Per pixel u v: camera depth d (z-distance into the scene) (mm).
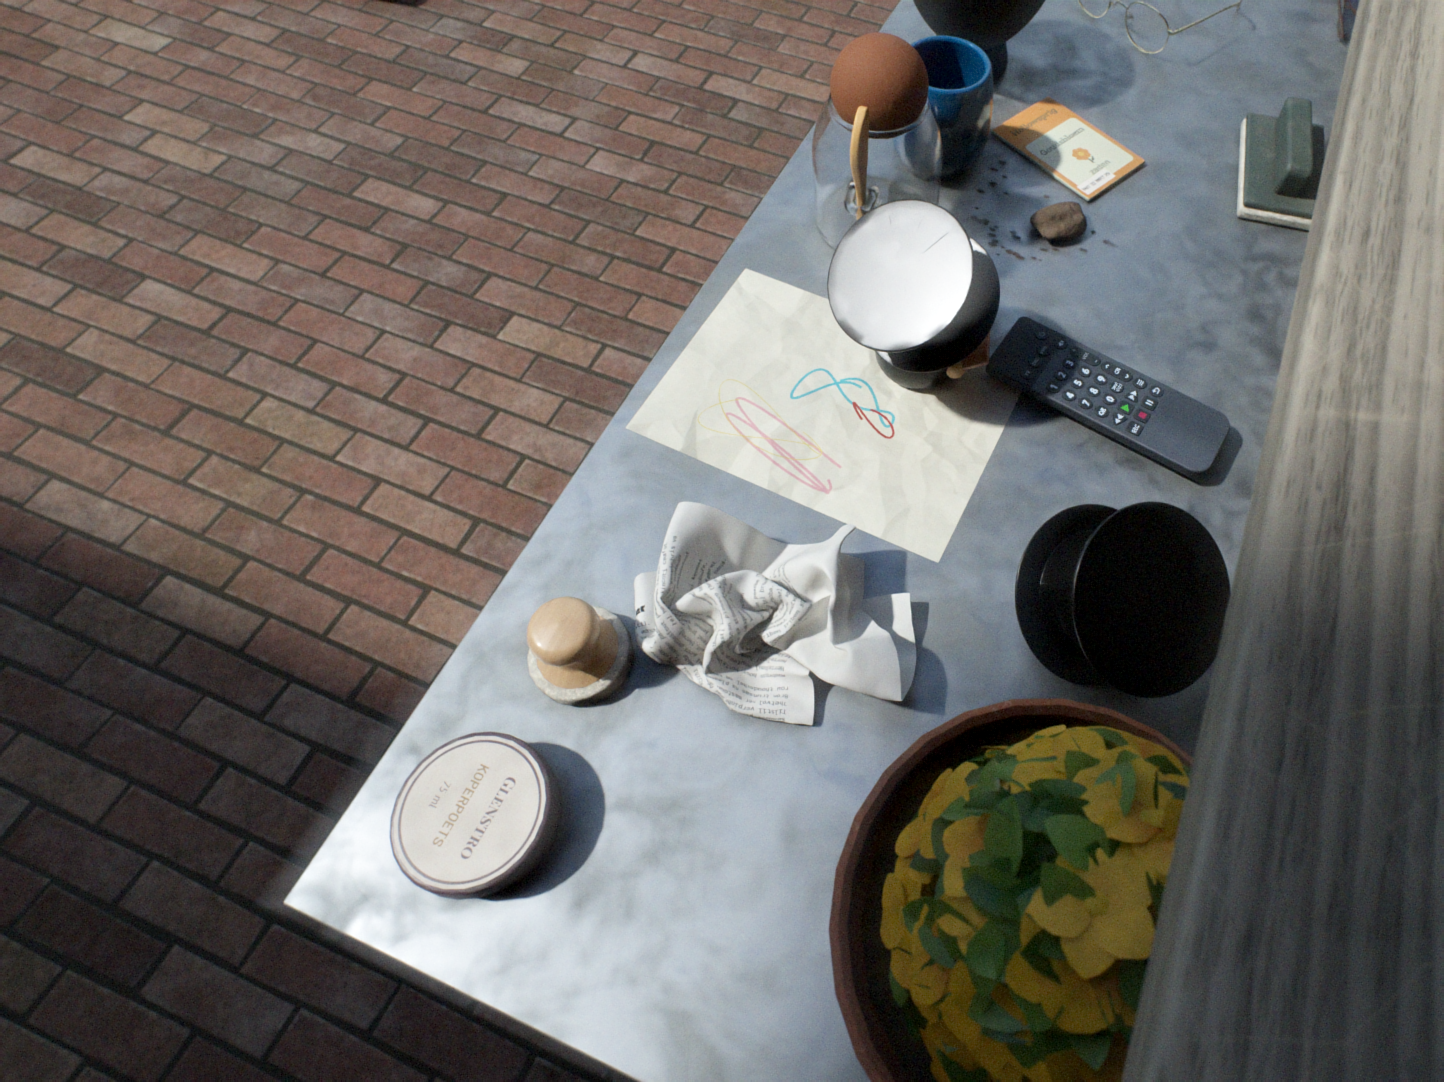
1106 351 690
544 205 1955
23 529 1518
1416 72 341
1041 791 278
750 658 553
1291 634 222
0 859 1260
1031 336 666
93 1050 1151
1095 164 791
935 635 568
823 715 539
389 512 1560
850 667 512
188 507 1550
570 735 528
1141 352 690
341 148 2027
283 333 1752
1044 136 808
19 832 1280
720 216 1953
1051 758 297
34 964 1198
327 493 1574
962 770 337
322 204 1935
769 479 622
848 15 2348
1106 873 249
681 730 532
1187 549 478
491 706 535
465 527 1550
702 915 481
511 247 1889
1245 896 191
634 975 466
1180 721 545
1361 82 337
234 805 1305
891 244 582
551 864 492
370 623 1455
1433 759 207
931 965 295
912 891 315
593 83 2169
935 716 541
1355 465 249
